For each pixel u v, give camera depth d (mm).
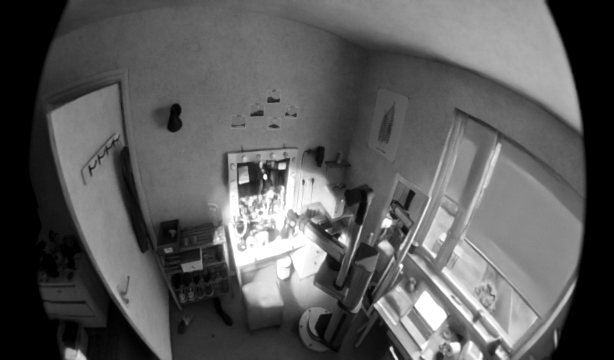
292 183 2111
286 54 1539
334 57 1786
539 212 603
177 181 1463
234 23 1204
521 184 745
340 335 1527
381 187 2032
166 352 1154
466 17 443
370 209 2213
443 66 1202
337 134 2237
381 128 1941
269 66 1512
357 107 2226
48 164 538
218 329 1663
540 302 504
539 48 219
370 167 2155
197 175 1555
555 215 471
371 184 2166
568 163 352
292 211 1661
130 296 835
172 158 1365
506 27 304
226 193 1791
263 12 1251
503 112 811
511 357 655
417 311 1359
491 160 1012
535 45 230
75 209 409
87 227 496
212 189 1691
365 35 1389
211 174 1630
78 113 421
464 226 1270
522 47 306
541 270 545
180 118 1285
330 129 2151
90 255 501
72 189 394
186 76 1183
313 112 1942
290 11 1180
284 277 2349
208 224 1767
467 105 1079
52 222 649
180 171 1448
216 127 1490
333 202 2211
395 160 1826
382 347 1763
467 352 891
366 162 2204
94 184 598
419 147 1556
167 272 1432
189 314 1661
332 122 2125
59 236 718
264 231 1909
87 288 905
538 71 313
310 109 1909
